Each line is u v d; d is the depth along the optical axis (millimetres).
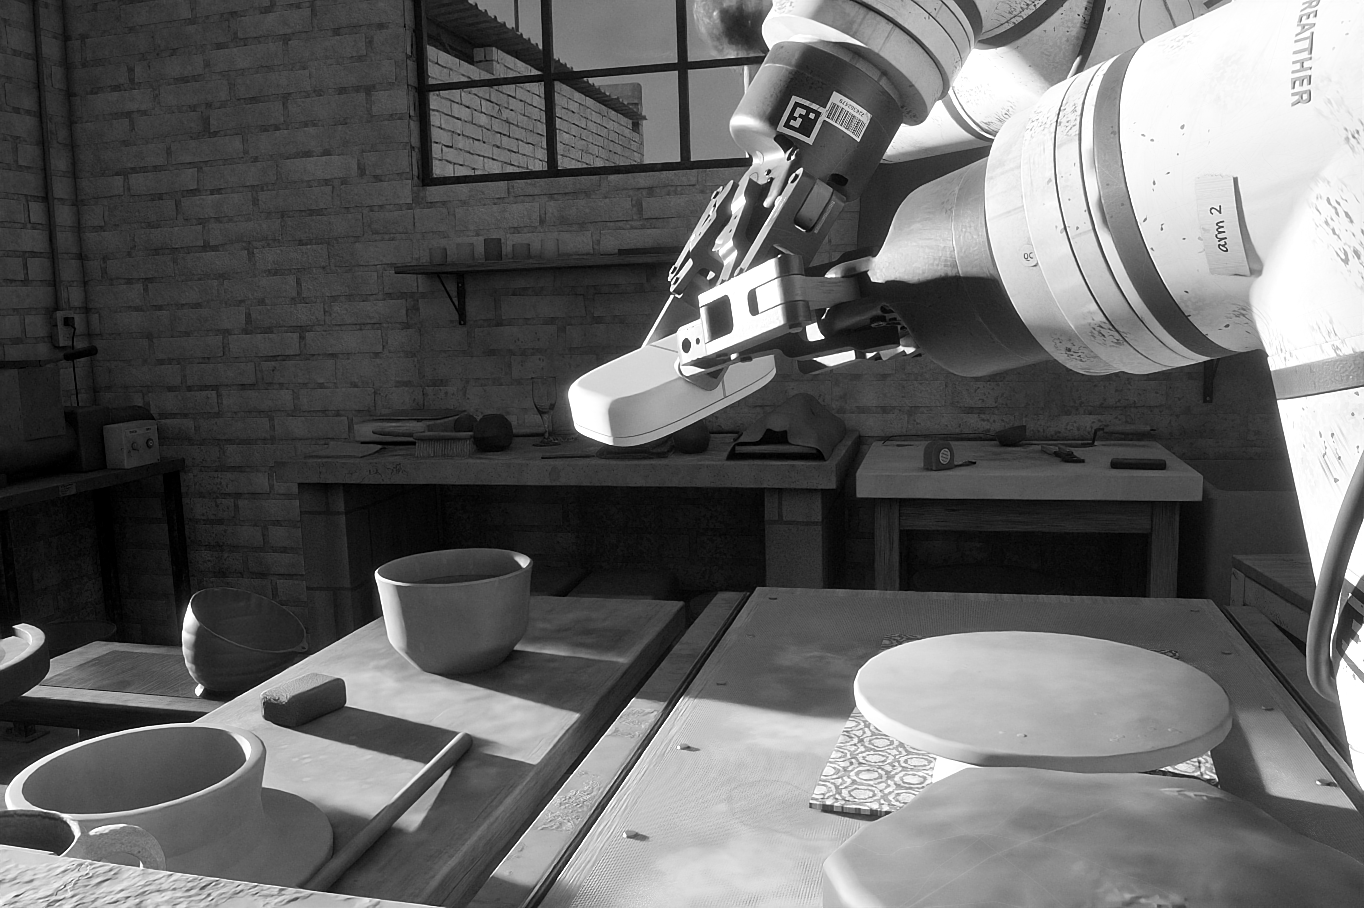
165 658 1551
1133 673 748
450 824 816
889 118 521
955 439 3132
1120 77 311
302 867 729
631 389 507
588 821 756
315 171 3478
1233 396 2941
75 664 1532
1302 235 270
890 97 515
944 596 1262
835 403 3196
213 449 3705
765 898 628
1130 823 190
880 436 3178
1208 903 163
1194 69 288
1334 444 272
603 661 1187
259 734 1000
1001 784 211
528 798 896
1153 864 175
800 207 479
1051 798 201
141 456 3472
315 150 3470
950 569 3041
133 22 3558
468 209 3373
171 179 3602
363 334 3514
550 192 3306
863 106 509
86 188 3686
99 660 1547
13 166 3442
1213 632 1087
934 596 1264
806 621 1175
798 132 505
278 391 3616
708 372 476
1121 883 170
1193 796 203
